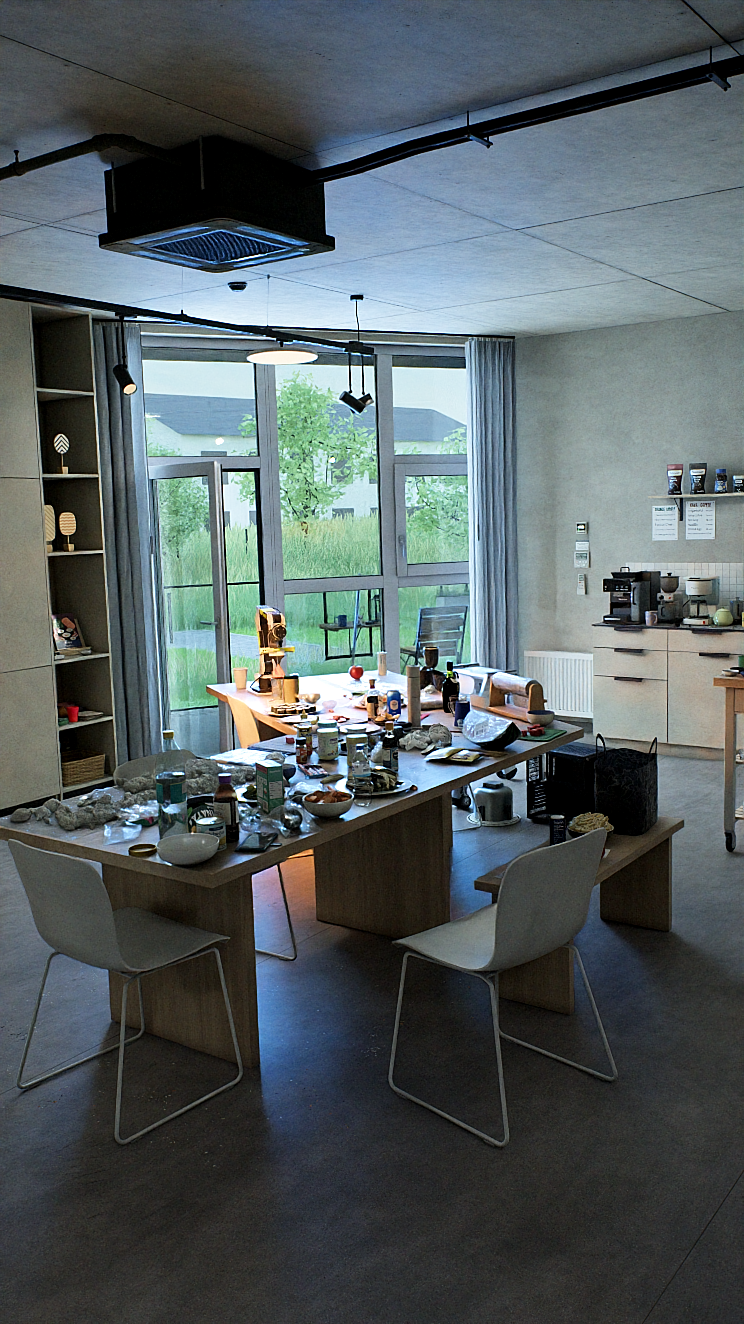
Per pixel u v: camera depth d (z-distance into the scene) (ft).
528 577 29.036
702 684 24.728
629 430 26.994
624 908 15.387
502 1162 9.887
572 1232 8.907
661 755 25.671
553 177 14.591
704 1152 9.950
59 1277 8.552
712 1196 9.316
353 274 20.192
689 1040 12.030
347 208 15.790
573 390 27.702
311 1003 13.208
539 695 16.836
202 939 11.174
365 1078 11.423
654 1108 10.698
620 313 25.096
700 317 25.697
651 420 26.651
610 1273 8.419
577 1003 13.003
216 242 13.652
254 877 17.863
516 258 19.279
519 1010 12.866
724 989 13.263
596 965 14.061
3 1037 12.565
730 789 18.212
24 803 21.897
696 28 10.124
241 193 12.845
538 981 12.859
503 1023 12.553
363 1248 8.787
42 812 12.207
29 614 21.522
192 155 12.756
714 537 26.100
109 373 23.968
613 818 14.505
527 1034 12.274
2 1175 9.910
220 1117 10.762
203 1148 10.242
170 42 10.097
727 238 18.248
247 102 11.618
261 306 23.009
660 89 11.099
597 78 11.250
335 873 15.594
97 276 19.723
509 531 28.254
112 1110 10.946
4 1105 11.099
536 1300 8.155
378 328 26.206
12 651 21.253
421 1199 9.390
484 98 11.700
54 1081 11.546
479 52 10.517
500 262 19.556
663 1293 8.189
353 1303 8.179
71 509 23.306
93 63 10.512
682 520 26.489
